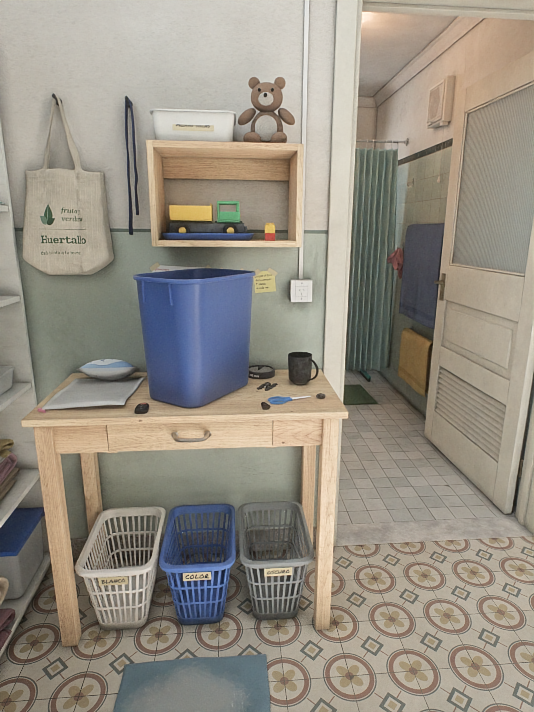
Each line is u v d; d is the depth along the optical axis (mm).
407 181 3699
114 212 1601
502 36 2393
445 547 2023
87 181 1529
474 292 2463
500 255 2440
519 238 2278
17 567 1746
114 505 1883
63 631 1511
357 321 4069
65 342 1699
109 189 1581
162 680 1413
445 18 2728
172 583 1543
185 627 1606
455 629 1607
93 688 1391
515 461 2182
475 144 2459
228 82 1531
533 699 1369
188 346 1330
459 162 2583
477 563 1927
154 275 1464
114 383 1611
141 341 1723
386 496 2406
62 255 1534
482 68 2585
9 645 1531
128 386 1573
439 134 3125
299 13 1498
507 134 2184
